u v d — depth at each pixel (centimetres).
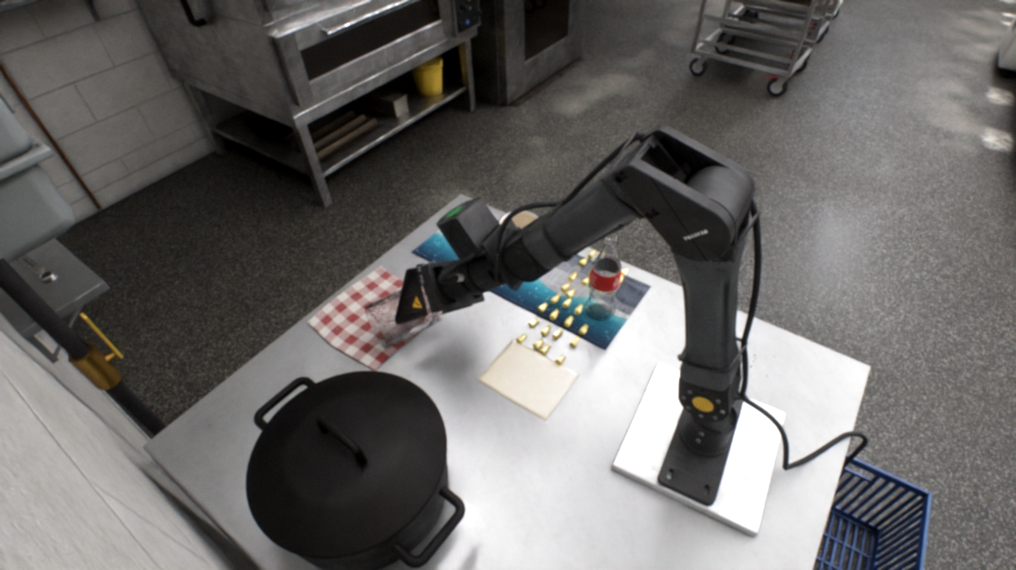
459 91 316.7
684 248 48.7
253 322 211.4
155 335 208.0
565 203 62.5
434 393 81.2
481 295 82.5
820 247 233.0
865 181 267.4
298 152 271.4
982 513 149.8
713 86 347.1
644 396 78.0
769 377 81.3
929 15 434.7
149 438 170.9
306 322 92.2
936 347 192.5
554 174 279.0
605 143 299.6
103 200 268.4
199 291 224.9
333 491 58.1
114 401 184.1
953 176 268.8
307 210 263.3
